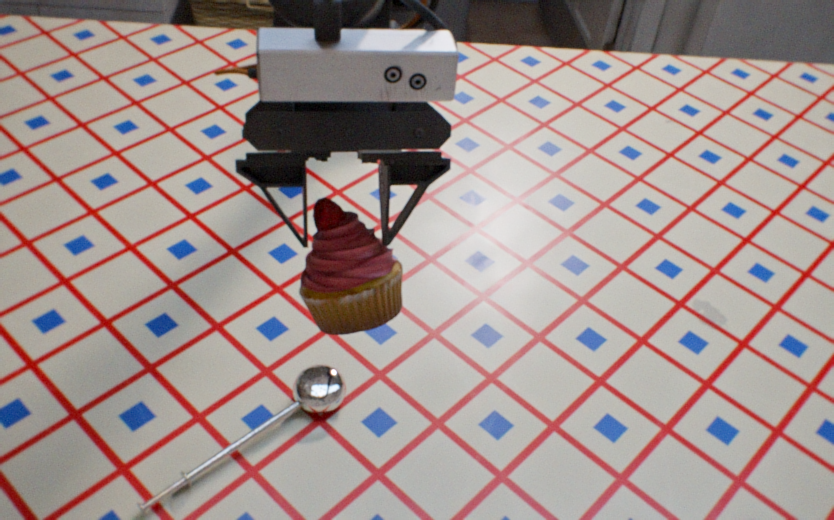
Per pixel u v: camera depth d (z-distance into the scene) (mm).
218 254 891
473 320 854
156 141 1022
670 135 1125
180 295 845
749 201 1035
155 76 1123
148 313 824
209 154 1013
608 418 779
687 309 891
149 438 723
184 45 1185
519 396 789
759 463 757
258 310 839
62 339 793
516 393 791
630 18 2452
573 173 1046
